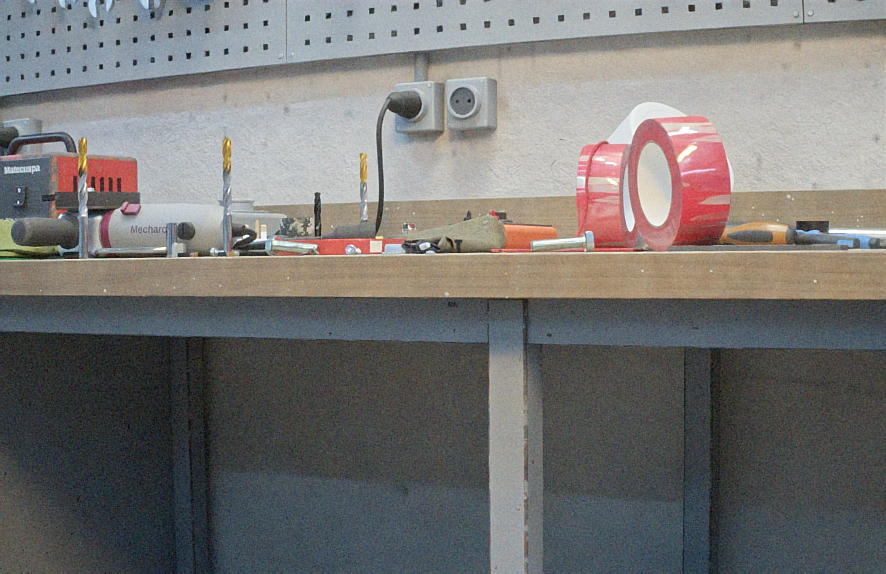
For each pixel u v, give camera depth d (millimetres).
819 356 1800
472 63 2019
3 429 1880
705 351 1801
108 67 2280
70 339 2005
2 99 2464
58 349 1982
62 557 1983
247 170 2210
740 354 1850
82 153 1452
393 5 2077
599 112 1931
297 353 2178
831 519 1798
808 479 1811
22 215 2000
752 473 1847
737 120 1839
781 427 1827
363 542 2135
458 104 1981
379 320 1348
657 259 1148
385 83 2088
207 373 2262
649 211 1287
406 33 2014
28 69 2368
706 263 1128
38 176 1982
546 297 1196
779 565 1833
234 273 1347
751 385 1844
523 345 1273
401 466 2099
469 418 2043
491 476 1293
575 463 1967
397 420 2099
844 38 1766
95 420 2053
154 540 2175
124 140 2328
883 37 1741
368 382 2120
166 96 2283
